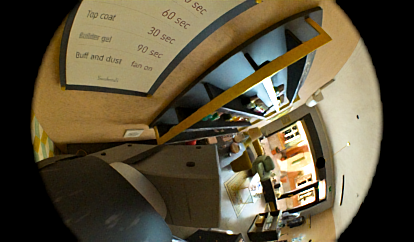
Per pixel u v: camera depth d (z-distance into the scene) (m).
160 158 0.090
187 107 0.400
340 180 1.261
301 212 2.391
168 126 0.475
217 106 0.271
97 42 0.077
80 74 0.094
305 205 2.455
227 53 0.236
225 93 0.258
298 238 1.369
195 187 0.060
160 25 0.112
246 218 2.132
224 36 0.187
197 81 0.287
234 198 2.201
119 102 0.244
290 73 0.348
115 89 0.181
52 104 0.072
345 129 1.073
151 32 0.116
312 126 2.706
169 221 0.062
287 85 0.521
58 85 0.068
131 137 0.495
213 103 0.277
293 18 0.127
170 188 0.061
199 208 0.061
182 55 0.186
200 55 0.221
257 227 2.043
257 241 1.577
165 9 0.090
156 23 0.106
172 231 0.981
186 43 0.161
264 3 0.110
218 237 0.890
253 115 0.530
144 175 0.062
